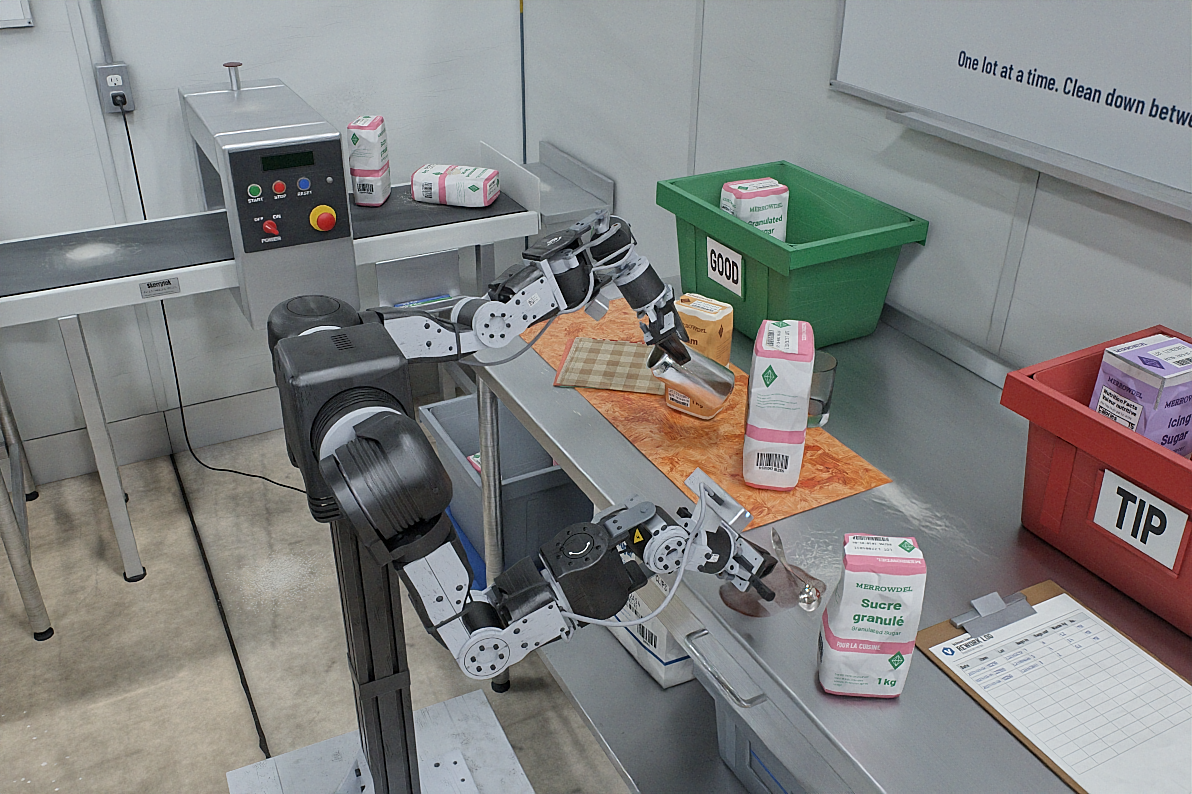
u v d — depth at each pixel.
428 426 2.474
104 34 2.570
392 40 2.930
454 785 1.515
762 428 1.391
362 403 1.012
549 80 3.011
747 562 1.173
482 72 3.096
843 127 1.949
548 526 2.390
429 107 3.067
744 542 1.191
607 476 1.476
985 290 1.730
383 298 2.628
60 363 2.893
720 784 1.806
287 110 2.450
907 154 1.819
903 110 1.775
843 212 1.923
